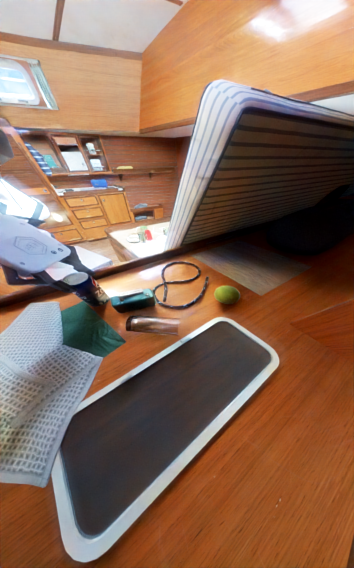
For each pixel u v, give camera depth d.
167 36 0.936
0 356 0.261
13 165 1.408
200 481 0.170
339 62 0.571
